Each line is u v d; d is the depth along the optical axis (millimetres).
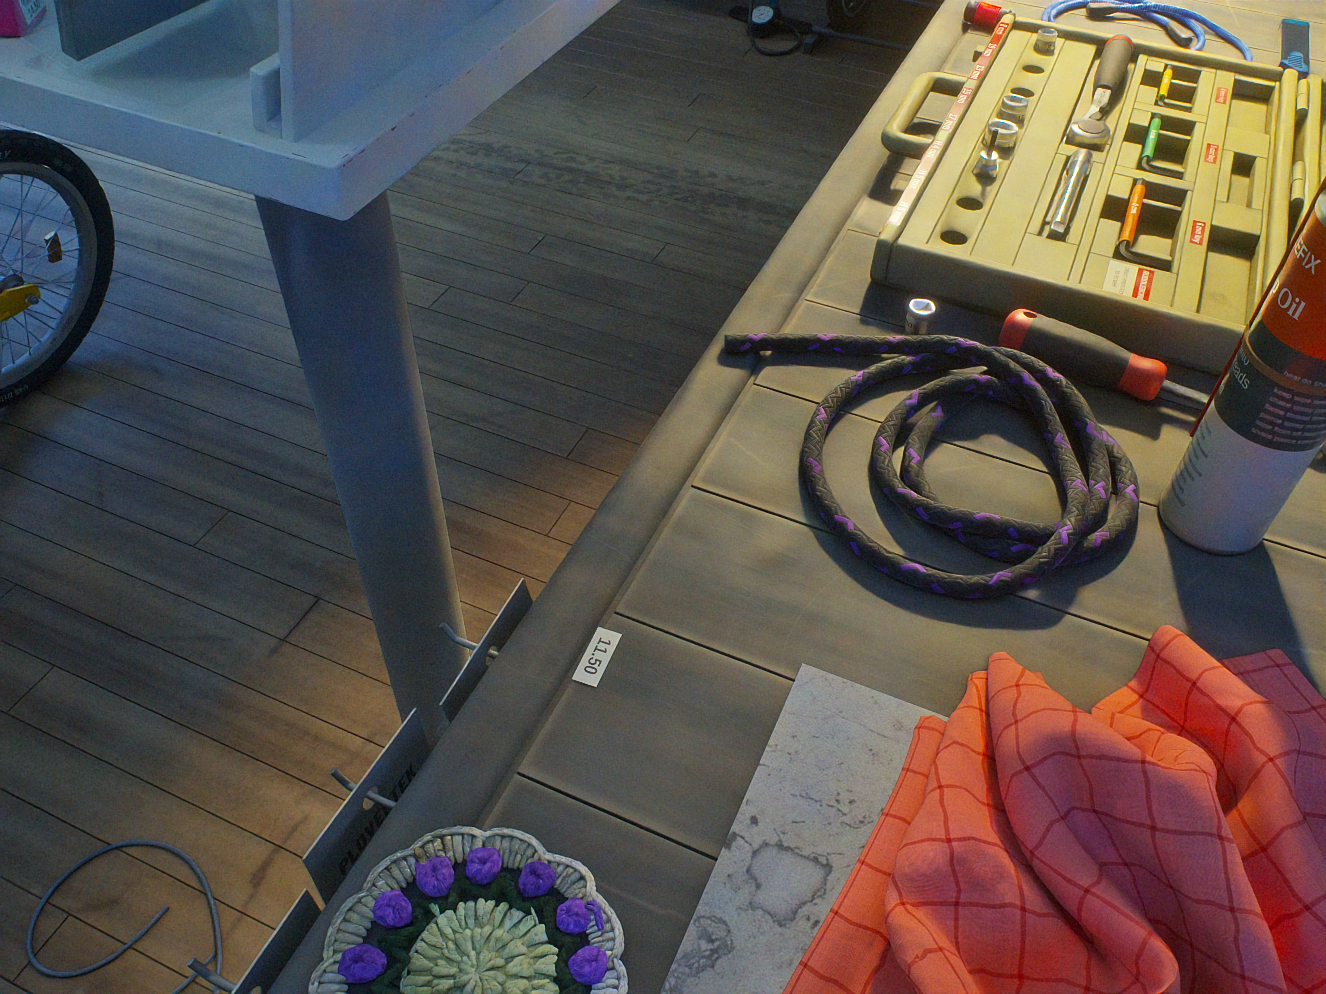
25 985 1245
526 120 2753
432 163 2587
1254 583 577
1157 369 663
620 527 591
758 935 433
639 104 2835
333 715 1510
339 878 491
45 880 1332
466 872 447
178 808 1405
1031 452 644
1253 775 447
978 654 539
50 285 2196
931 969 381
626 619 547
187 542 1725
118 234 2333
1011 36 997
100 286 1997
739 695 517
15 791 1415
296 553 1716
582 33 3136
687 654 533
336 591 1664
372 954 419
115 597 1643
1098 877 411
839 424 656
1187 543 593
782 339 696
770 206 2497
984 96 908
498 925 433
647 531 592
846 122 2800
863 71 3016
